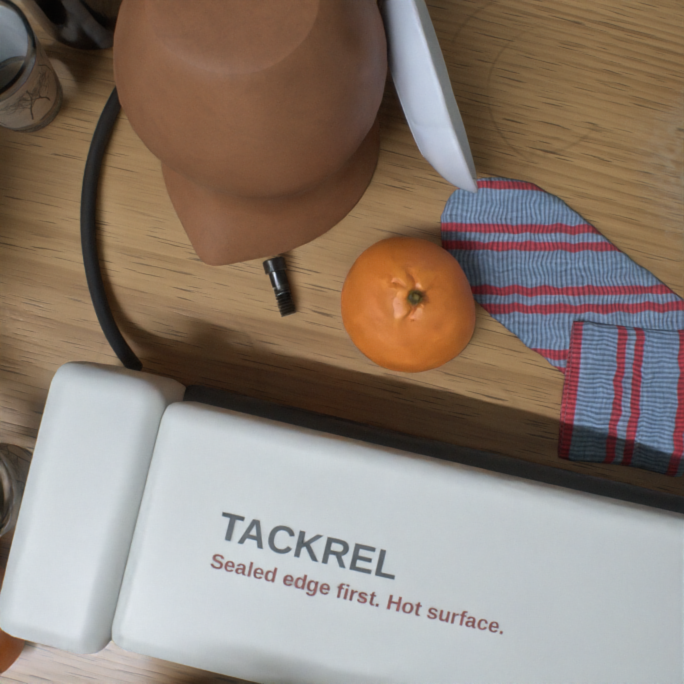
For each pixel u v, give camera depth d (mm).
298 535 282
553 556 282
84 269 358
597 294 354
